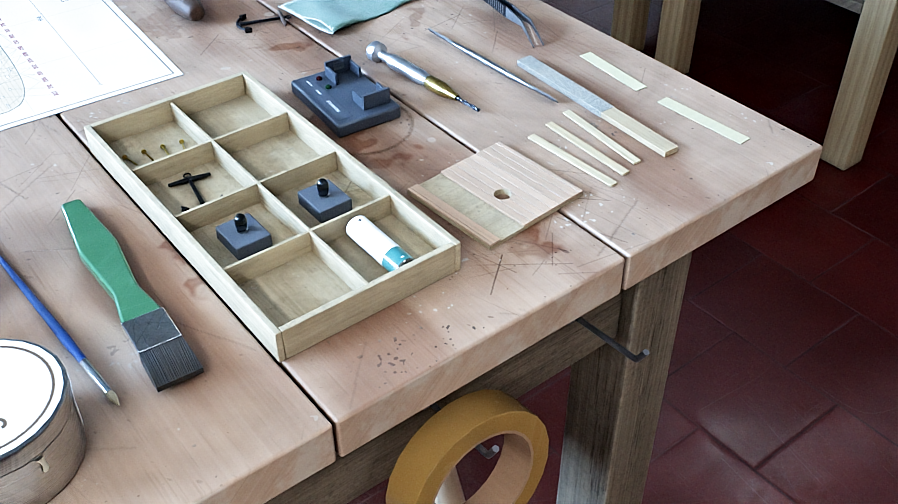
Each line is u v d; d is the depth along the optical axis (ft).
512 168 2.005
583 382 2.522
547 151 2.076
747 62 7.561
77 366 1.595
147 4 2.620
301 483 1.821
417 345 1.631
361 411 1.529
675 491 4.477
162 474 1.428
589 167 2.021
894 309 5.412
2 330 1.660
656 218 1.896
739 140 2.103
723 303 5.452
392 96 2.254
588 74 2.327
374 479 1.971
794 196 6.221
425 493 1.773
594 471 2.662
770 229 5.962
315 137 2.025
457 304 1.708
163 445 1.470
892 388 4.961
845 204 6.155
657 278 2.208
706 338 5.240
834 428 4.761
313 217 1.879
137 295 1.682
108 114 2.193
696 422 4.792
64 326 1.668
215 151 2.007
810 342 5.215
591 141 2.105
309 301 1.696
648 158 2.055
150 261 1.799
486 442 4.698
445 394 1.656
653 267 1.889
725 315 5.377
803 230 5.954
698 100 2.235
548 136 2.120
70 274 1.772
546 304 1.714
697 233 1.932
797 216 6.061
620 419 2.474
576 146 2.090
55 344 1.634
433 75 2.325
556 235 1.856
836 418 4.810
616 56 2.395
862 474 4.549
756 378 5.016
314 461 1.519
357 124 2.118
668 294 2.284
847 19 8.119
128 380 1.572
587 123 2.151
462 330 1.659
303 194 1.887
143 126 2.109
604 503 2.697
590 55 2.395
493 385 2.075
